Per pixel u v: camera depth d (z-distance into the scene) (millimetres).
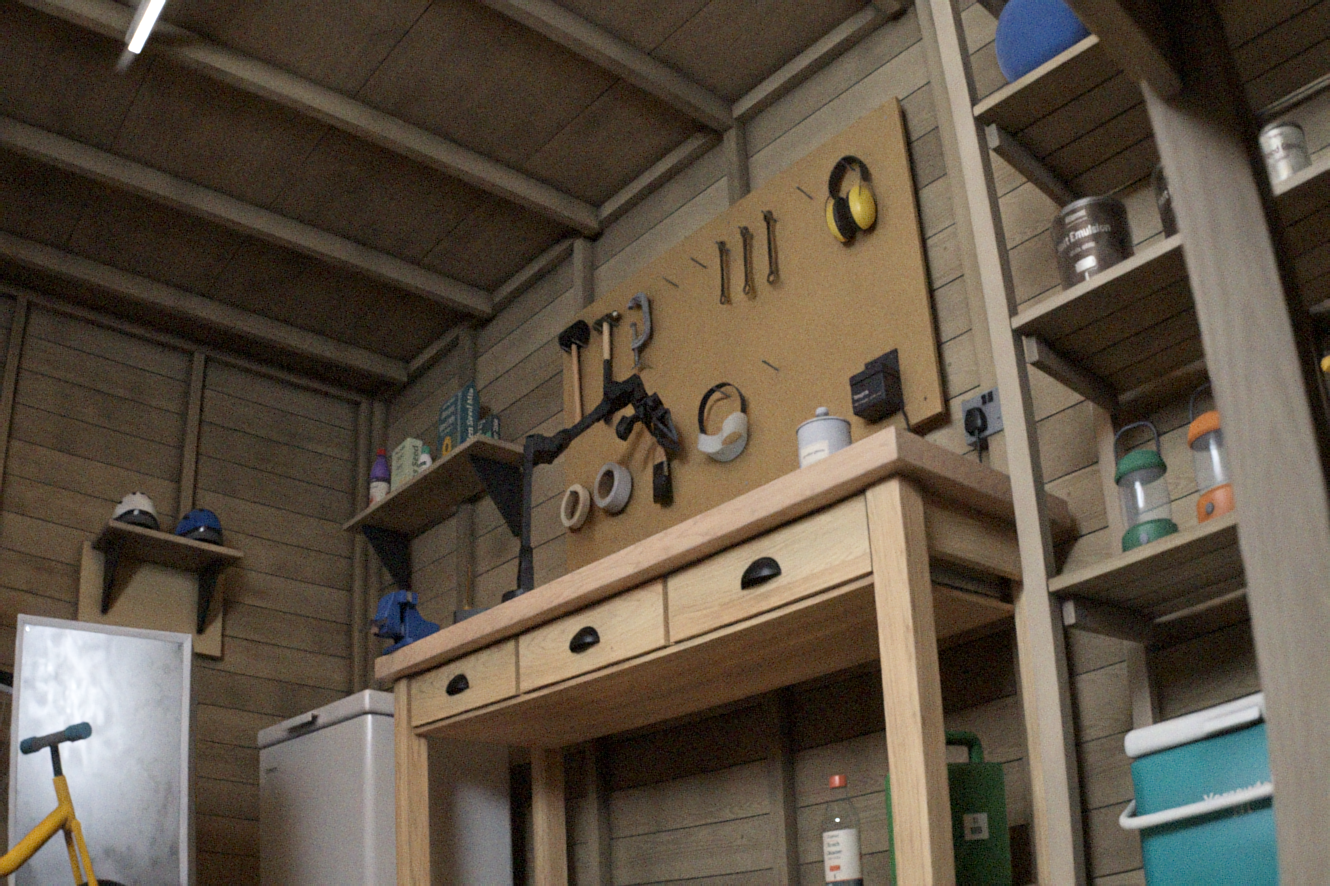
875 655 2396
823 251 2867
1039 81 1936
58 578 3636
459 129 3291
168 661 2537
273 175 3386
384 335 4356
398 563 4246
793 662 2391
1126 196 2280
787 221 2988
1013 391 1867
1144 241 2231
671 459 3174
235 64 2850
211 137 3178
